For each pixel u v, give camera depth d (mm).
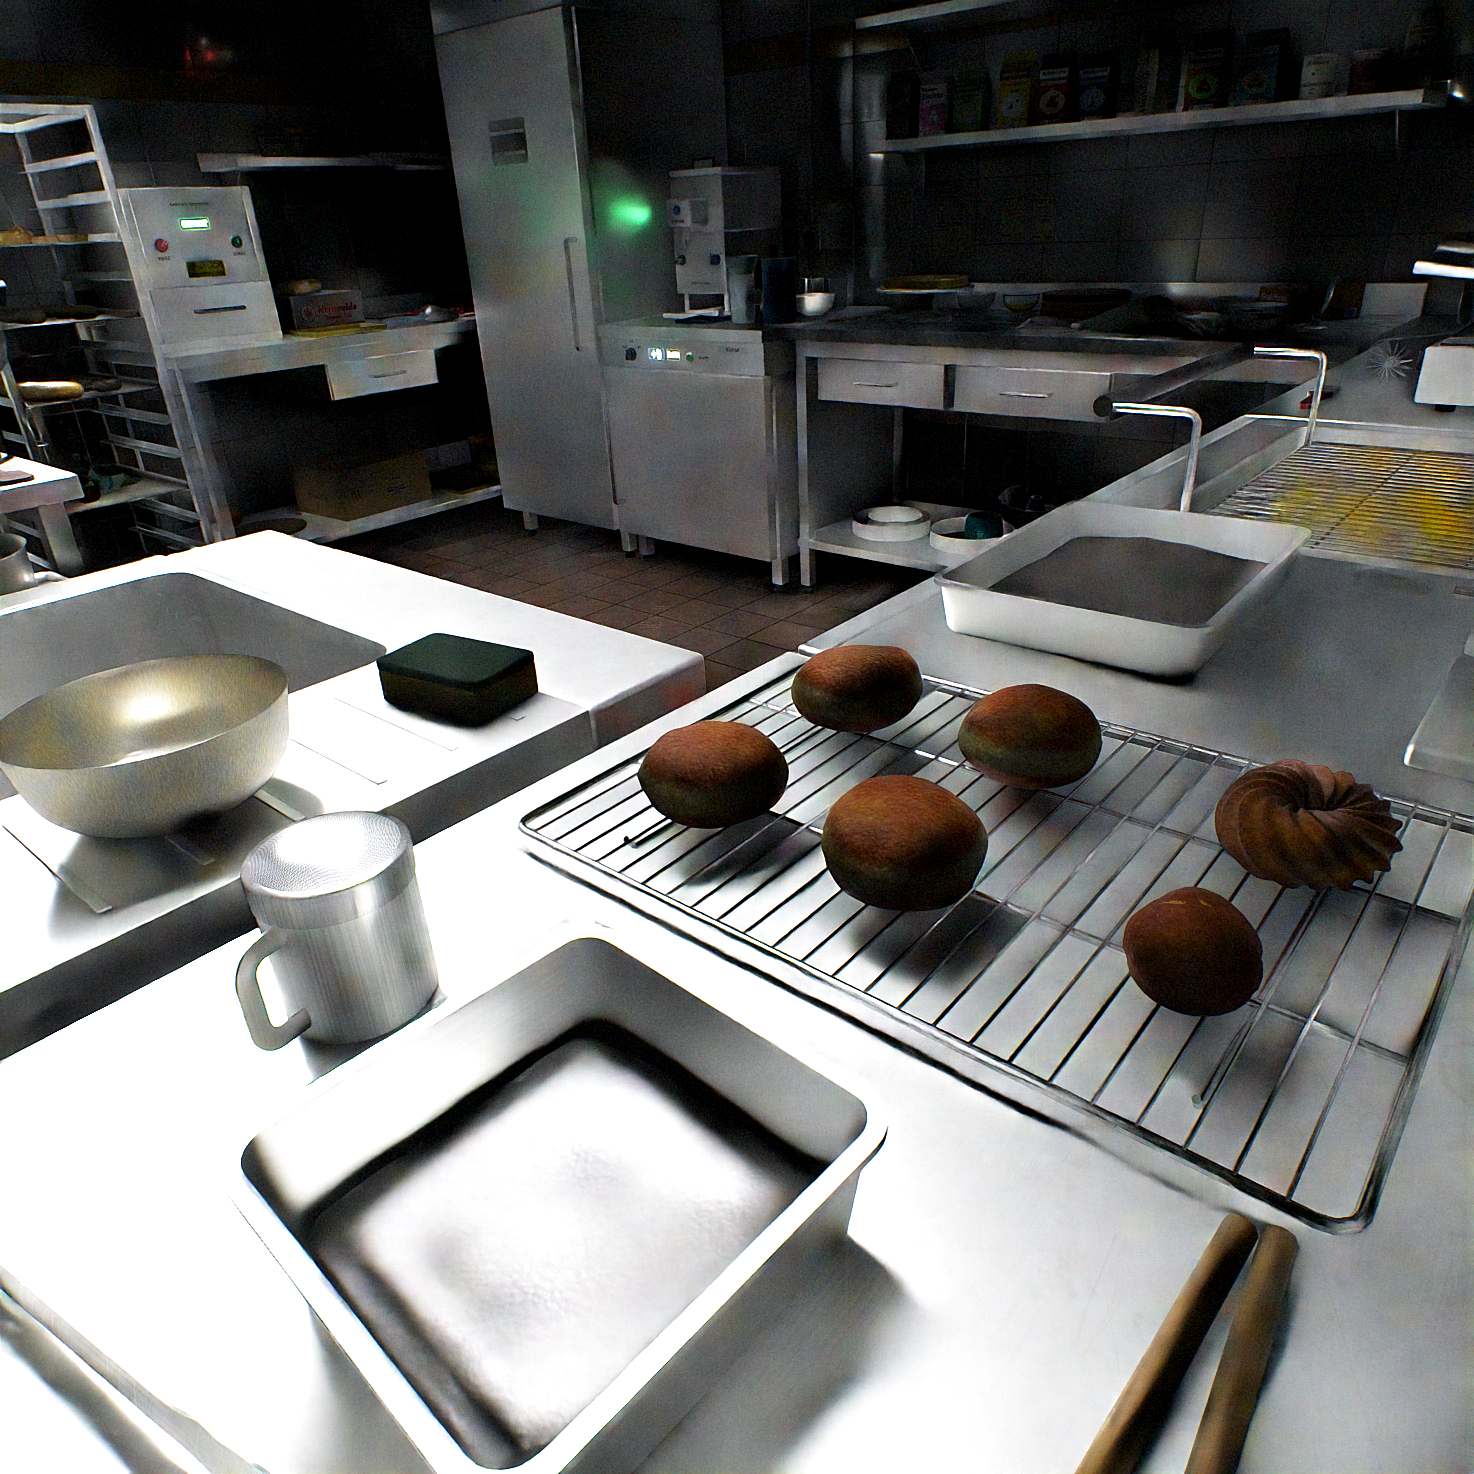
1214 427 3264
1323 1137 409
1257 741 702
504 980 425
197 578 1176
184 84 3800
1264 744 697
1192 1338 329
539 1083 422
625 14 3506
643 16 3564
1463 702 704
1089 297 3058
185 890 602
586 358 3826
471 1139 398
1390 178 2756
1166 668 788
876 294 3850
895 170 3627
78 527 3857
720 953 528
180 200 3459
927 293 3233
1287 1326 342
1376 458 1538
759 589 3789
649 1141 394
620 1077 422
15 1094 463
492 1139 398
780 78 3780
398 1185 380
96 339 3771
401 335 3989
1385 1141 387
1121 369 2730
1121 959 509
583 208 3578
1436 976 488
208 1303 368
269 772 662
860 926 542
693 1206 368
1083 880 569
